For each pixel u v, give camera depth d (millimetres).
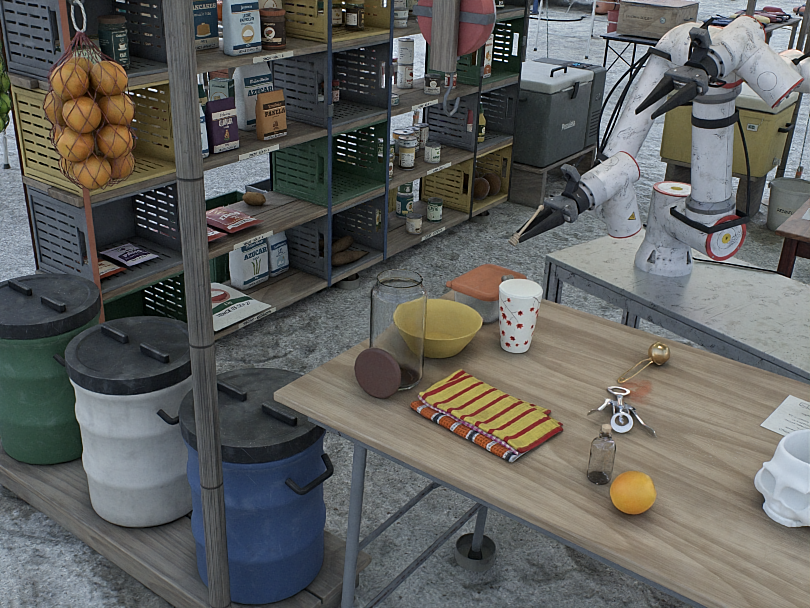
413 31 3688
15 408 2394
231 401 1985
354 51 3713
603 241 2461
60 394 2396
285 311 3670
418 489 2636
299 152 3568
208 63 2870
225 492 1896
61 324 2309
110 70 1707
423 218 4430
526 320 1761
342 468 2715
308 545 2023
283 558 1983
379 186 3809
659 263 2253
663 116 7033
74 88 1673
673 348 1850
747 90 4646
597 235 4597
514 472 1442
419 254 4277
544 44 9938
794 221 2770
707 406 1648
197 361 1627
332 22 3555
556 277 2351
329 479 2664
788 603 1199
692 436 1556
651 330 3636
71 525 2359
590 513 1355
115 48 2628
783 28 11804
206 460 1722
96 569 2288
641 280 2227
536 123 4729
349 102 3795
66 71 1664
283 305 3516
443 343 1723
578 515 1350
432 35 1466
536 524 1349
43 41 2492
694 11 7434
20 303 2385
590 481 1428
